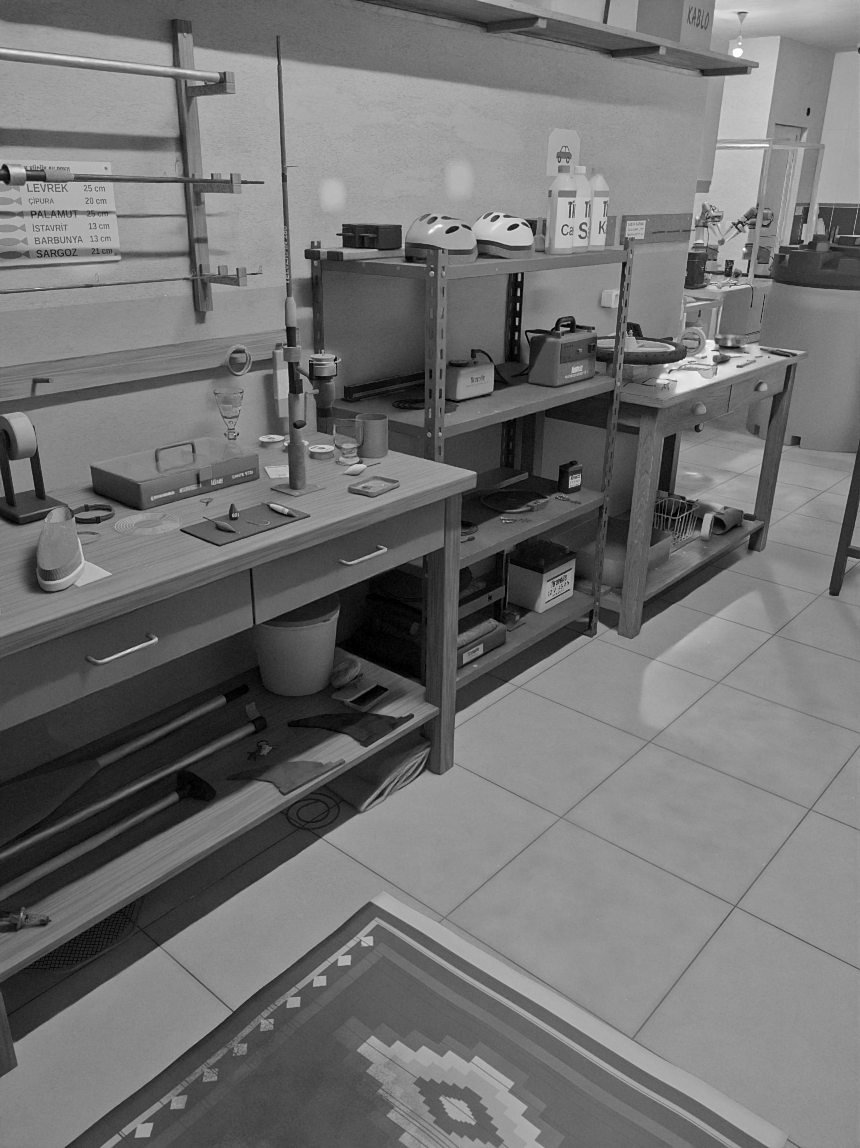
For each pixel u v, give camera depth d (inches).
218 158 85.92
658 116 141.58
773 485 160.02
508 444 133.96
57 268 77.22
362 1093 65.52
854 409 222.64
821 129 372.55
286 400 96.95
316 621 95.80
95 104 75.92
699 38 136.79
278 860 88.23
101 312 81.26
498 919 81.49
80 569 63.75
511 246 97.11
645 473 122.64
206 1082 66.17
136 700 95.81
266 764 88.01
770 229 370.14
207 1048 68.76
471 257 91.94
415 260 94.10
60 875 73.65
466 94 108.52
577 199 105.30
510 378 117.89
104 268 80.36
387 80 98.82
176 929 79.94
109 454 85.66
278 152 90.78
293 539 72.54
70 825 78.57
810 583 151.67
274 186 91.50
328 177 96.32
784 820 94.74
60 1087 65.91
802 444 229.59
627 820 94.43
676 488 198.55
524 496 123.37
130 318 83.53
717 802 97.37
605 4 115.82
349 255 92.25
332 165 96.29
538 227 109.54
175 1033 70.20
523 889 85.00
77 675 61.98
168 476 78.22
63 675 61.16
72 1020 71.17
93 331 81.17
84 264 78.87
